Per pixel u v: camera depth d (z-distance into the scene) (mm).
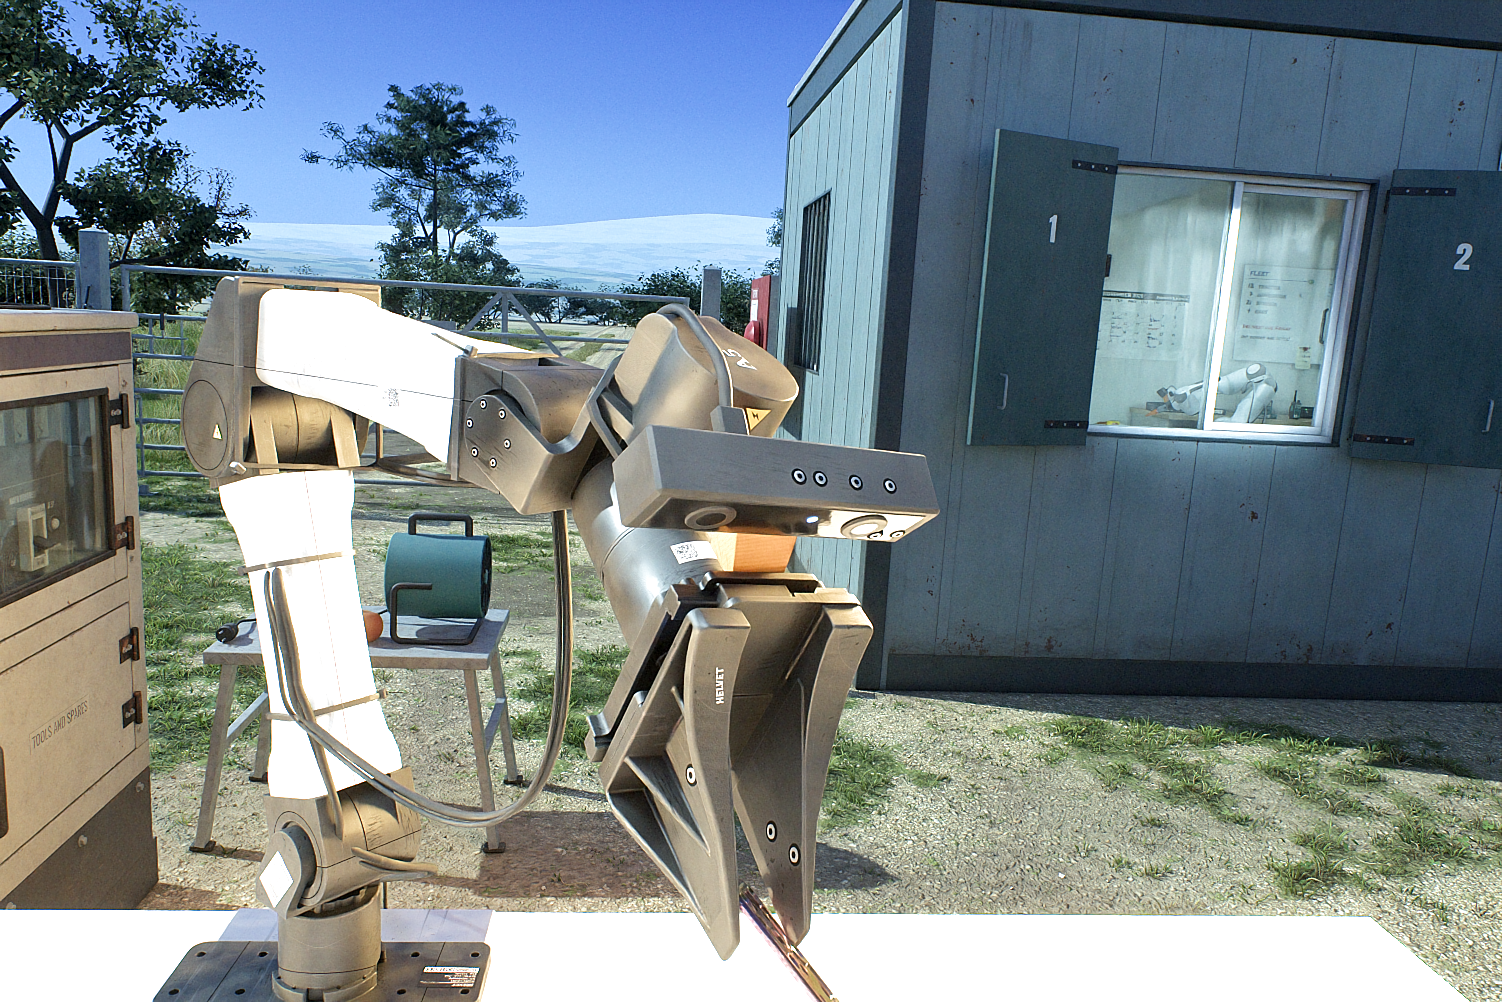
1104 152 3572
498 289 6808
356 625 662
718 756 378
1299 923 859
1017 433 3629
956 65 3562
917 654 3920
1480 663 4151
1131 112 3644
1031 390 3621
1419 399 3789
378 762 659
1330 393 3941
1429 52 3705
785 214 6438
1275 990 768
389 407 552
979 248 3675
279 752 651
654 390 437
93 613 2038
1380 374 3808
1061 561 3911
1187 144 3682
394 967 705
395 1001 671
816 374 5066
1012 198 3445
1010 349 3552
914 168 3603
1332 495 3966
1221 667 4046
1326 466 3943
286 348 597
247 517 643
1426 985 784
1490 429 3748
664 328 441
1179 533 3936
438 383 511
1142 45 3608
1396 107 3728
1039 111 3614
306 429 649
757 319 5840
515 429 471
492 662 2899
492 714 2802
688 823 388
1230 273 3815
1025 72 3587
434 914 786
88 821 2053
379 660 2494
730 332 463
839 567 4334
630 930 797
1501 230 3648
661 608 388
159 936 757
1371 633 4083
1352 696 4120
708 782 375
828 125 5003
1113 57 3606
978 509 3846
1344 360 3904
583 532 474
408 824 667
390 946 728
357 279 6719
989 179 3637
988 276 3460
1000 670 3962
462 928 771
